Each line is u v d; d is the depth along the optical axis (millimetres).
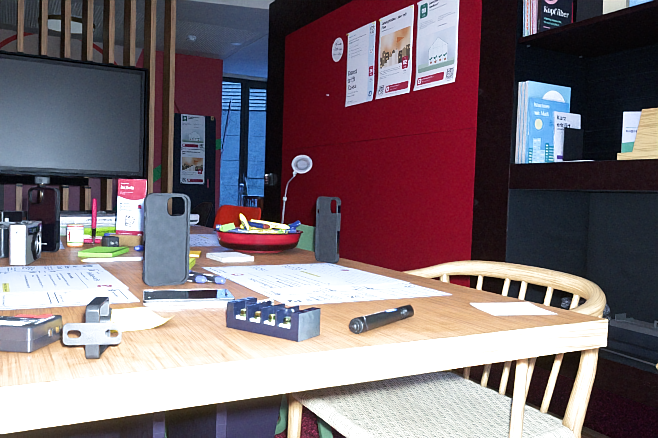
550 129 2294
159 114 7080
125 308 782
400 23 2924
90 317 543
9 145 4289
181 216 996
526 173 2210
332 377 610
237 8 5286
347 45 3384
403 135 2897
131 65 4675
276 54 4307
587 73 2458
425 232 2739
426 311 830
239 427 1424
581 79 2443
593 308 1077
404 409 1258
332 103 3540
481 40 2426
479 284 1480
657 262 2246
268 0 5277
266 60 7371
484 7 2411
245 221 1534
